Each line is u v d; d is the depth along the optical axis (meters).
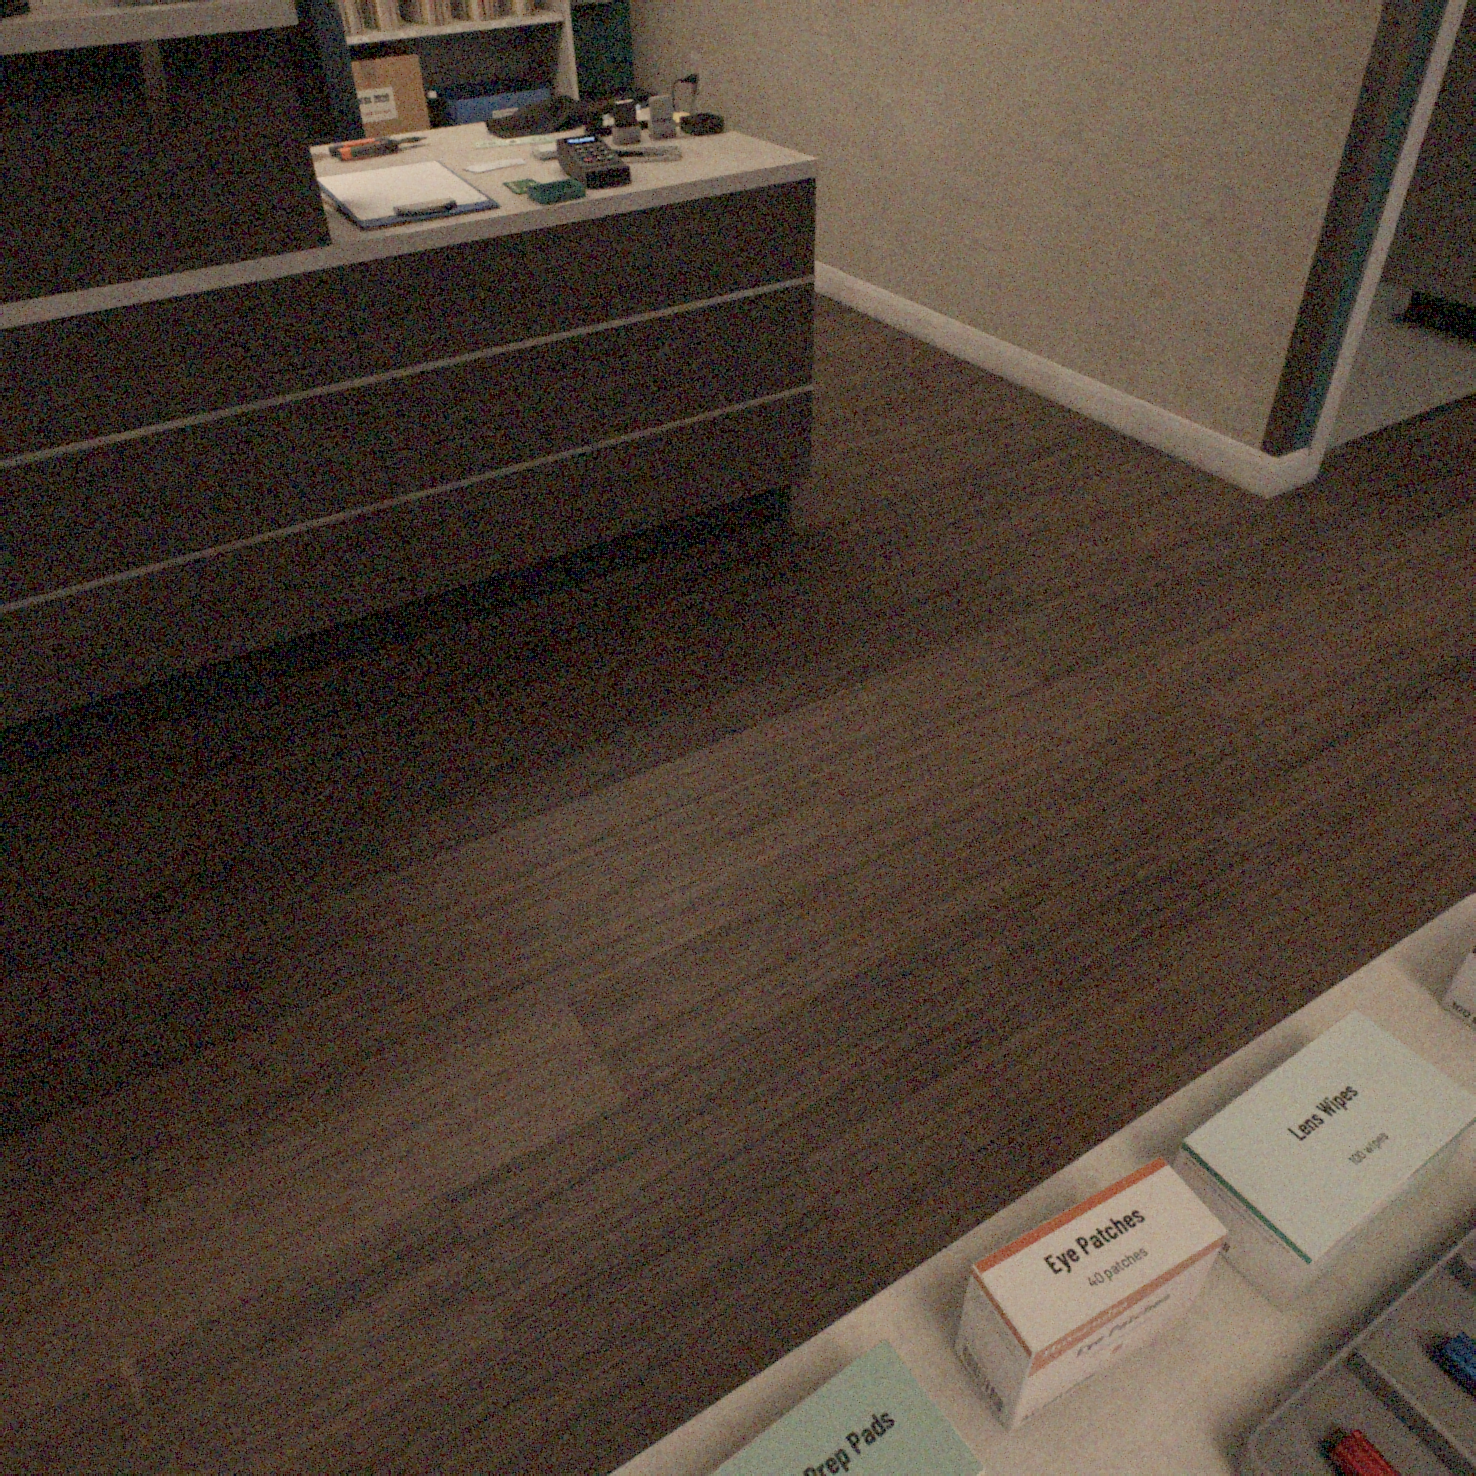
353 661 2.178
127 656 1.919
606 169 1.966
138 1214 1.318
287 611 2.028
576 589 2.361
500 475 2.105
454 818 1.828
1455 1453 0.410
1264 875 1.686
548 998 1.544
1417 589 2.279
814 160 2.102
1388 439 2.810
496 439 2.066
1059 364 2.994
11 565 1.751
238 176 1.639
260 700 2.088
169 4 1.434
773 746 1.948
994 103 2.876
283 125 1.635
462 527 2.123
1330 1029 0.516
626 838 1.782
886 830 1.781
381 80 3.586
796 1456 0.383
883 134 3.261
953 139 3.038
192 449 1.801
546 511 2.200
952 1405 0.440
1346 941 1.586
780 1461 0.382
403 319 1.867
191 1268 1.267
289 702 2.081
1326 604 2.245
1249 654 2.121
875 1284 1.234
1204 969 1.554
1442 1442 0.414
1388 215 2.274
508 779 1.899
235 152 1.622
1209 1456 0.424
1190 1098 0.541
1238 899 1.651
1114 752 1.913
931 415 2.990
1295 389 2.443
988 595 2.302
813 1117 1.393
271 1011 1.539
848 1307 1.216
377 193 1.936
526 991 1.554
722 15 3.714
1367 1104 0.486
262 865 1.756
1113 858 1.721
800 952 1.595
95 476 1.747
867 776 1.881
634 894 1.689
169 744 1.995
